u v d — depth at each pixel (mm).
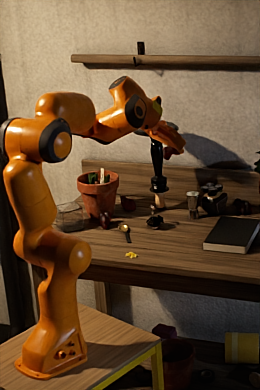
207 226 2607
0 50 2933
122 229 2627
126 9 2679
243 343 2804
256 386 2716
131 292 3123
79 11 2749
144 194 2896
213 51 2617
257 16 2517
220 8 2554
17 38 2885
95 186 2652
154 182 2711
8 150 2013
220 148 2740
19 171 1956
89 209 2720
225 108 2677
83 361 2208
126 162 2887
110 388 2776
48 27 2819
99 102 2855
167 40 2665
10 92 2986
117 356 2228
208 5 2565
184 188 2823
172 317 3092
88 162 2937
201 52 2635
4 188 3100
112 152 2914
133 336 2323
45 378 2140
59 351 2166
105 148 2919
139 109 2288
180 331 3103
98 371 2164
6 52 2926
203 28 2601
